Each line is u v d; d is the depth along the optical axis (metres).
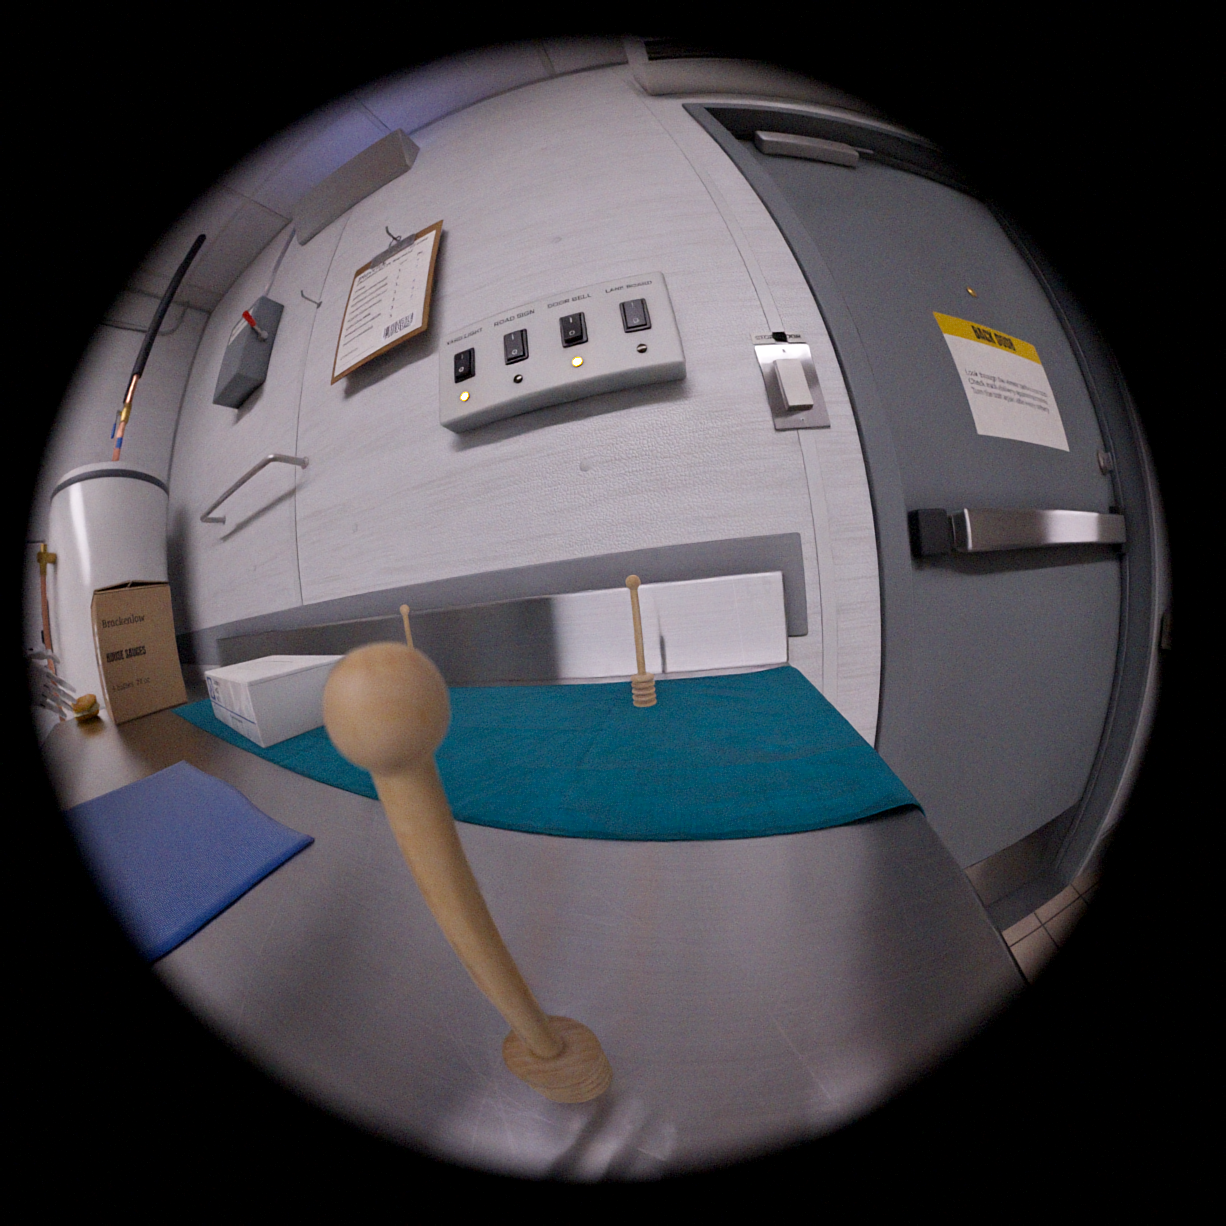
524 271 0.425
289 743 0.267
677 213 0.357
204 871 0.082
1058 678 0.347
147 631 0.333
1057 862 0.286
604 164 0.359
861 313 0.398
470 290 0.448
